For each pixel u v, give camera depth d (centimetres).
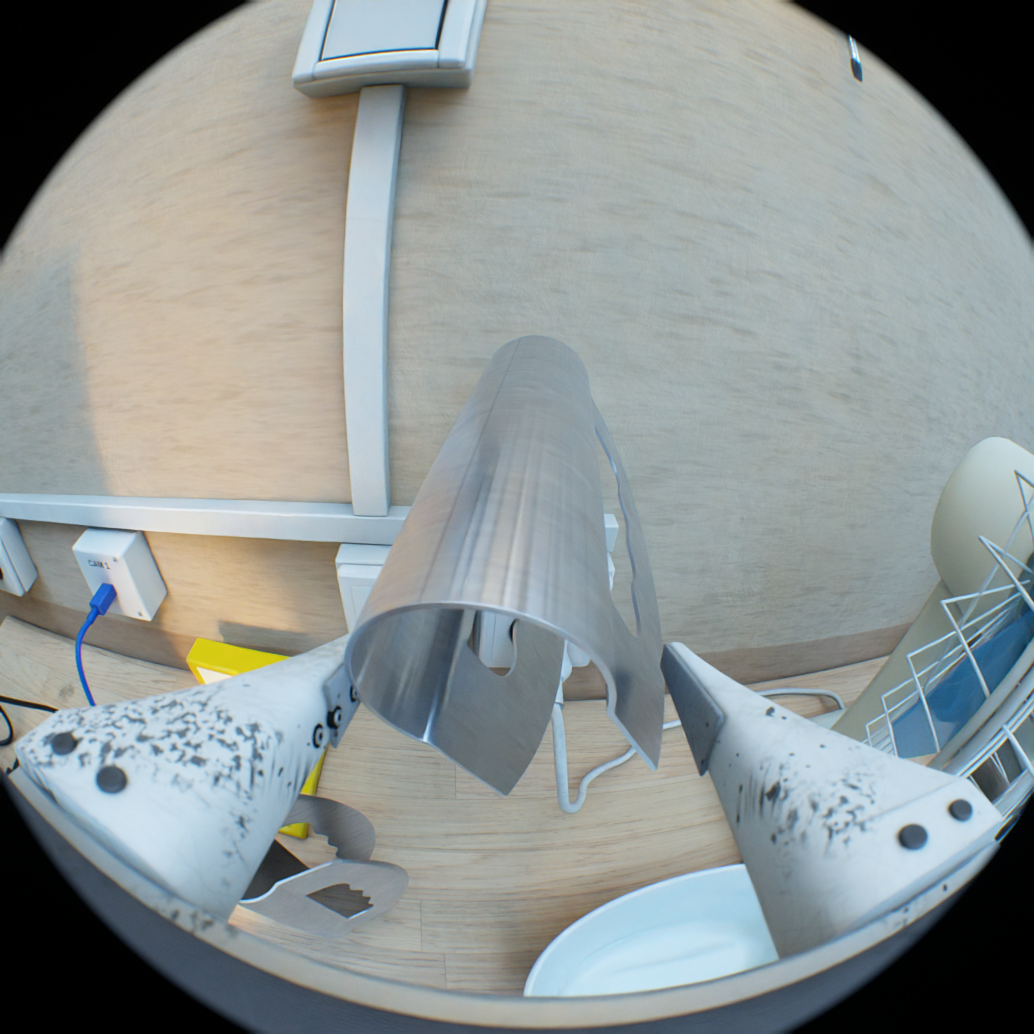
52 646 30.1
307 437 24.2
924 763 29.6
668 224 19.3
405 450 25.3
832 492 29.2
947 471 29.1
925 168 14.5
